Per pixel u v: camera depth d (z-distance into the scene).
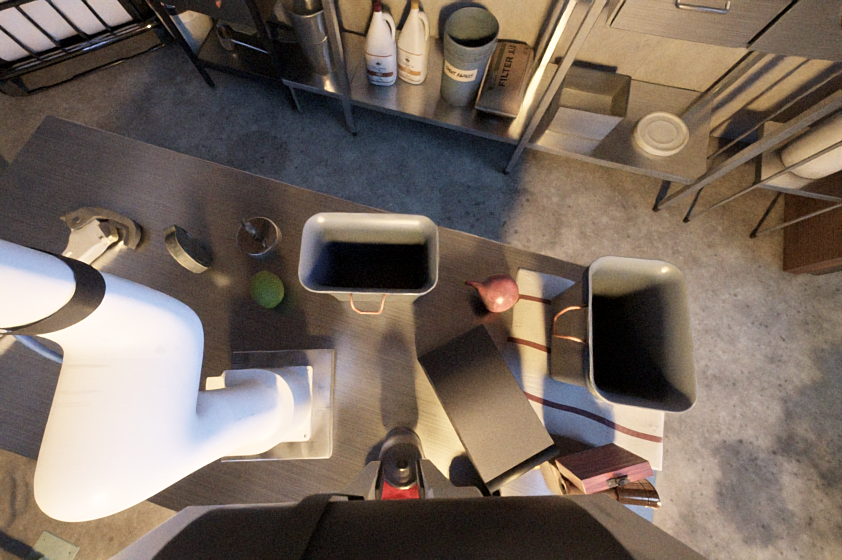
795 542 1.126
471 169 1.549
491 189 1.517
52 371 0.470
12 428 0.450
